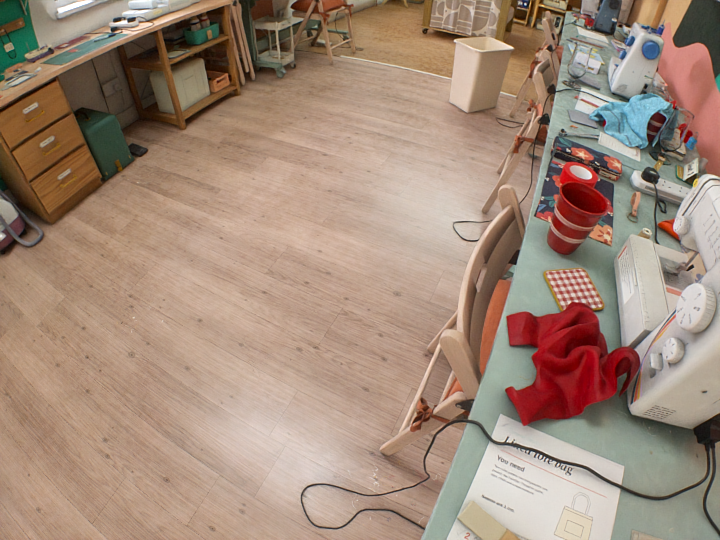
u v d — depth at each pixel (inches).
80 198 75.98
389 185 81.86
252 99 109.60
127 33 70.76
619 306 24.90
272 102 108.06
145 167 85.10
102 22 78.56
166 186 80.00
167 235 69.73
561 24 189.53
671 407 17.80
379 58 136.86
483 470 18.41
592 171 35.07
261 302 60.50
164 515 38.64
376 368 53.89
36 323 54.61
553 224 28.16
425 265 67.11
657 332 19.11
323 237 70.65
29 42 63.96
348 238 70.72
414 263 67.32
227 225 71.98
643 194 35.97
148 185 80.25
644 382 18.92
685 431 19.39
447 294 63.10
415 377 53.16
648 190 35.55
